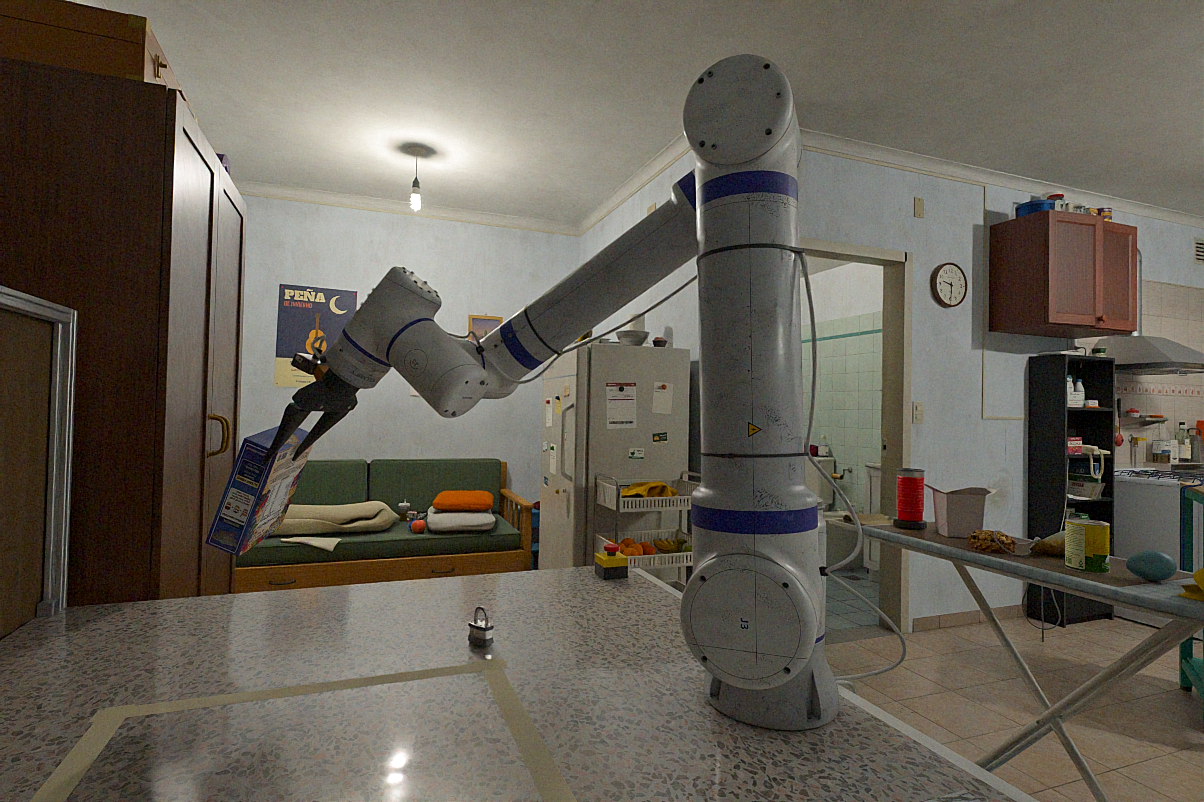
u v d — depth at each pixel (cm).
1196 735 233.1
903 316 337.2
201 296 171.1
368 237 428.4
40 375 123.4
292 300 410.8
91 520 135.4
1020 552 147.8
